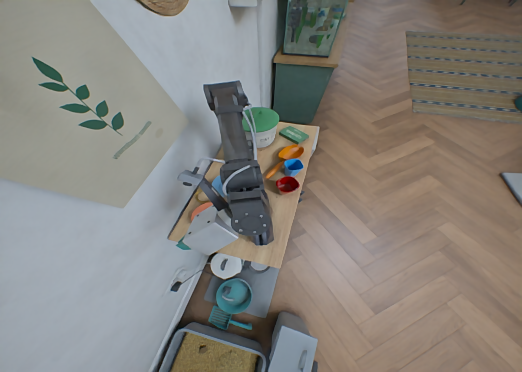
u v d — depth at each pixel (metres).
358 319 1.035
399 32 2.732
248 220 0.253
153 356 0.887
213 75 0.602
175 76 0.442
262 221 0.254
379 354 0.958
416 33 2.684
